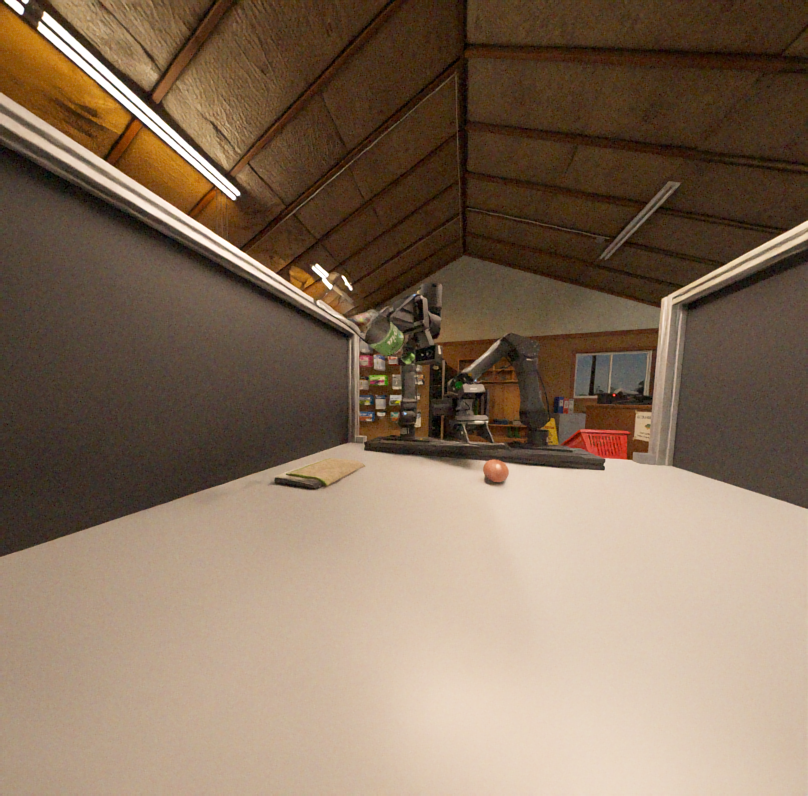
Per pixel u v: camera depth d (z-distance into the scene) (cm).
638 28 162.1
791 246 42.9
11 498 28.1
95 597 22.2
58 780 11.5
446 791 11.3
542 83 206.9
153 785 11.4
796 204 212.2
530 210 332.5
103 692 15.0
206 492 47.5
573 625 19.8
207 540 31.3
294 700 14.7
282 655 17.3
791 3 134.7
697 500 45.9
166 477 42.6
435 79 219.6
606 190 266.9
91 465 34.0
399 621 20.0
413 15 179.6
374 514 38.9
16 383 28.2
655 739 13.1
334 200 287.4
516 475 60.6
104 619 20.0
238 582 24.1
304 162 240.0
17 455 28.4
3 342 27.3
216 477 51.1
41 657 17.0
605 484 54.4
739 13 143.3
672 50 166.2
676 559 28.4
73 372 32.2
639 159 229.2
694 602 22.2
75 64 146.6
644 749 12.7
